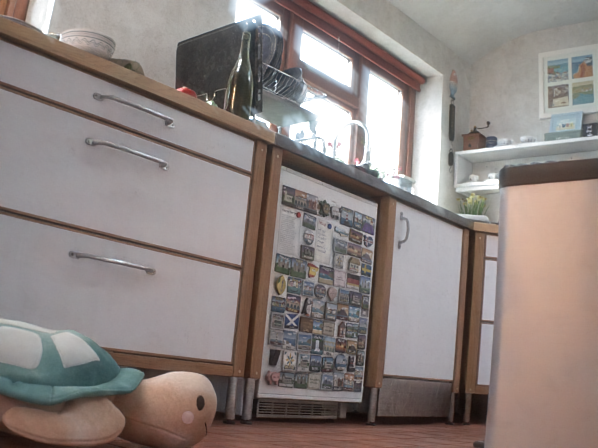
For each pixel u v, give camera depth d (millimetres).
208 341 2158
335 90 4047
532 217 1490
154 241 2026
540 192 1488
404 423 3060
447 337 3194
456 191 4551
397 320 2902
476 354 3298
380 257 2863
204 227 2167
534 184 1500
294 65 3795
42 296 1756
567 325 1398
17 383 1145
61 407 1193
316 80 3926
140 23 2816
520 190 1518
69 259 1820
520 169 1522
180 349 2077
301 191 2533
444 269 3194
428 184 4499
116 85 1947
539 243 1469
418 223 3047
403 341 2929
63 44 1802
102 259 1850
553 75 4446
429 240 3108
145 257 2000
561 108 4380
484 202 4632
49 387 1170
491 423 1463
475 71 4845
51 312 1773
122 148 1908
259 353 2306
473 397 4424
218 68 2709
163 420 1315
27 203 1736
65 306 1804
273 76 2802
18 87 1724
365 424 2772
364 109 4242
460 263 3305
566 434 1354
